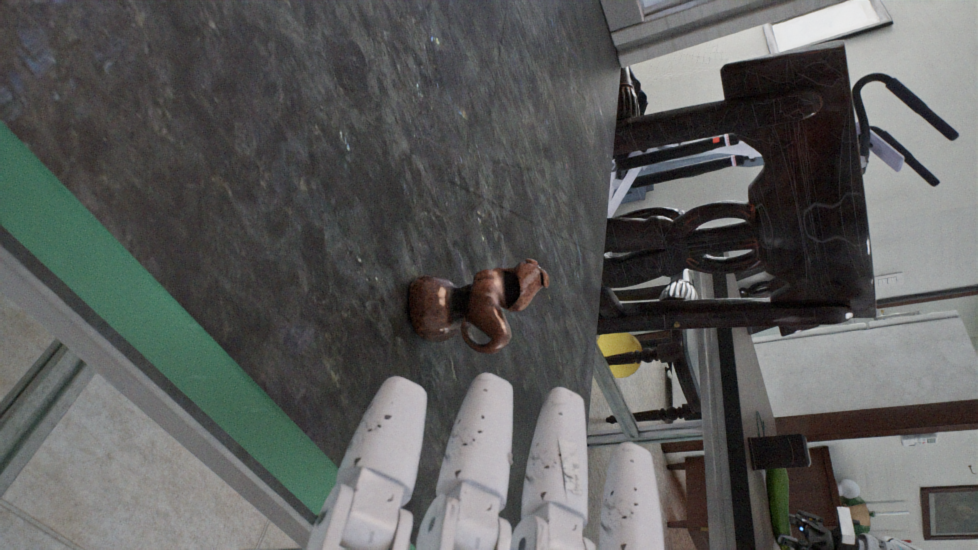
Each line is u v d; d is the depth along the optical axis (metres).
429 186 0.266
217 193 0.164
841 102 0.914
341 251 0.206
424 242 0.254
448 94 0.299
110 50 0.144
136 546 0.901
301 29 0.208
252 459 0.222
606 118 0.599
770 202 1.013
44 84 0.129
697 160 2.971
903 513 3.784
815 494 3.437
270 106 0.188
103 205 0.136
